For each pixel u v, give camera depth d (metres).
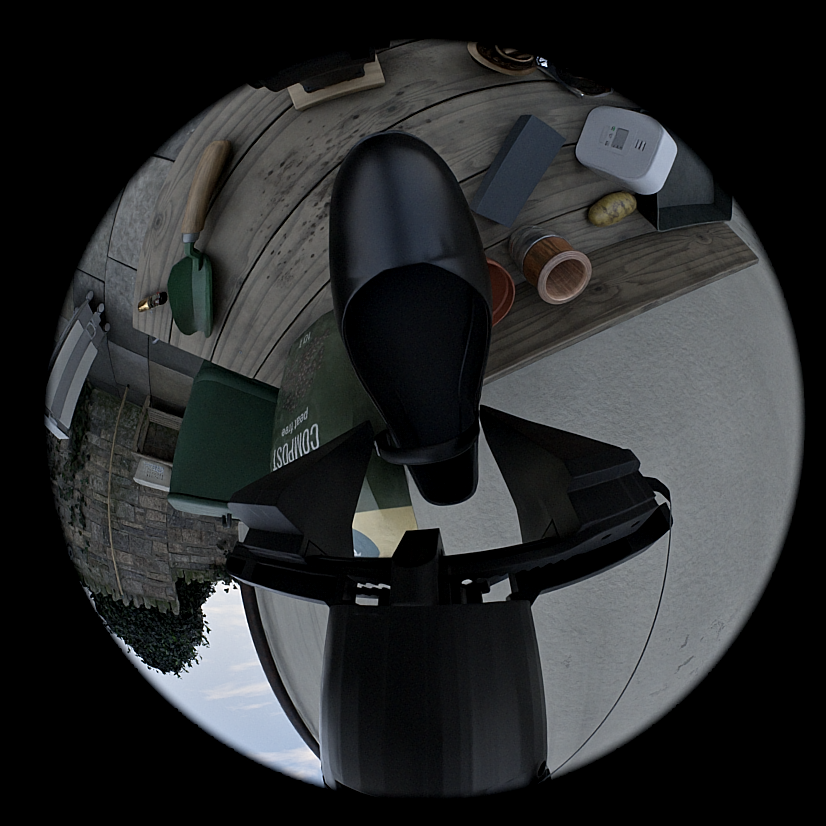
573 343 0.253
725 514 0.081
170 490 0.257
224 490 0.348
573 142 0.084
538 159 0.112
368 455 0.120
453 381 0.157
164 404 1.307
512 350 0.290
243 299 0.235
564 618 0.173
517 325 0.294
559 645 0.158
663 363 0.180
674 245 0.140
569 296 0.226
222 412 0.400
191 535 1.331
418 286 0.105
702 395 0.137
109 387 0.683
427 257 0.065
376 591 0.065
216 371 0.404
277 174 0.108
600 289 0.228
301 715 0.311
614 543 0.053
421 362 0.145
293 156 0.095
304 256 0.216
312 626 0.403
